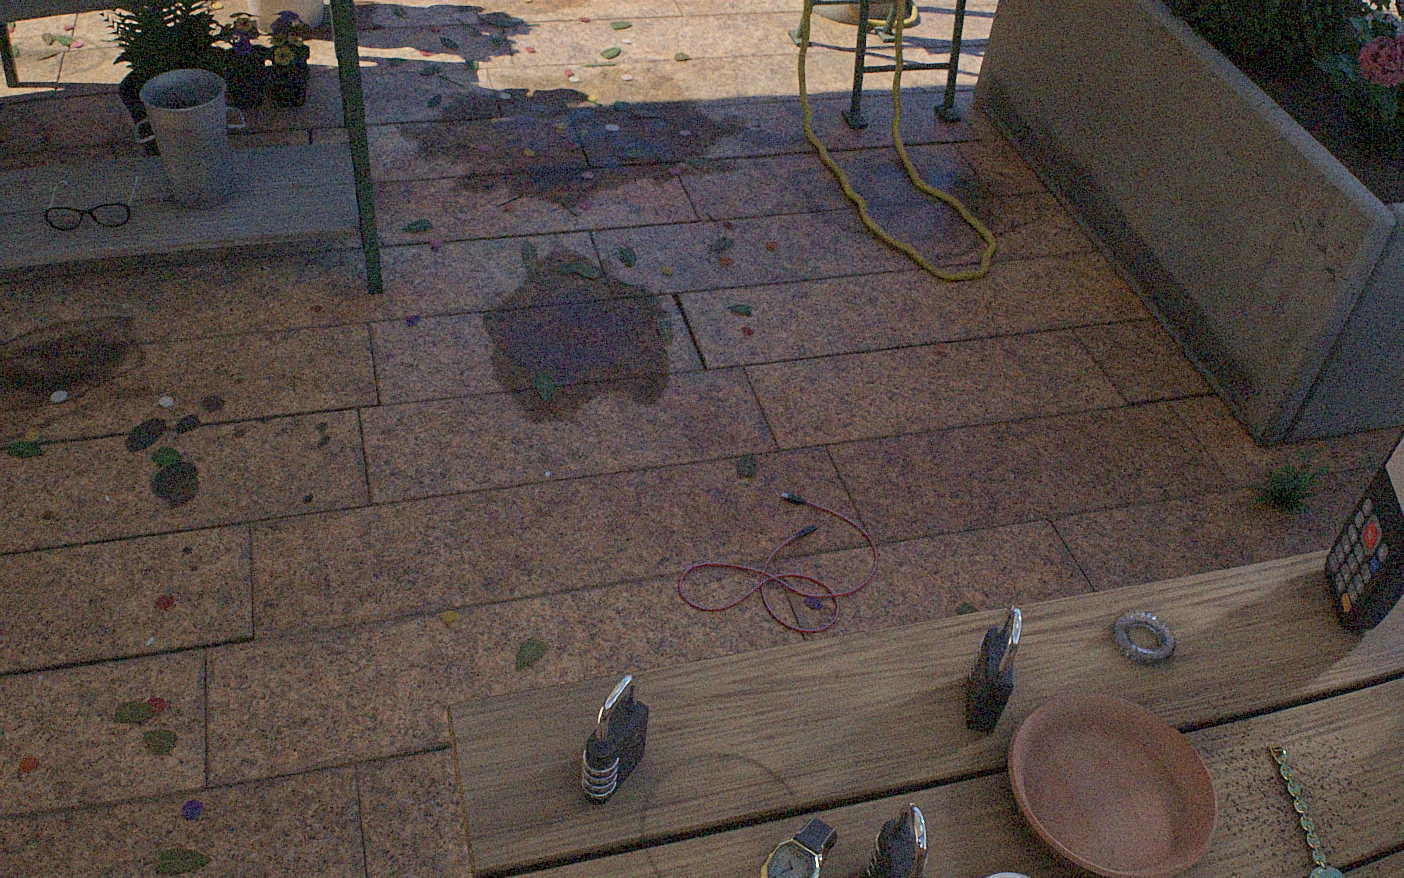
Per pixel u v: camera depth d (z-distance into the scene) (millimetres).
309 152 2262
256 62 2623
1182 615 788
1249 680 755
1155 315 2351
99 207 2020
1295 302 1989
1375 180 1951
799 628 1754
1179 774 691
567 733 686
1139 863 653
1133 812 675
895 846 605
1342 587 793
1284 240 1995
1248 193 2063
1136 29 2292
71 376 1987
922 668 740
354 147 1999
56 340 2045
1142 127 2316
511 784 661
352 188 2192
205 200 2102
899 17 2677
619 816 654
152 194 2128
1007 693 684
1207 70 2118
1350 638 786
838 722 707
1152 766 697
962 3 2721
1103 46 2399
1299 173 1940
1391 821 688
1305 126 2049
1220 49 2157
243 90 2571
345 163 2247
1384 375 2070
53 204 2086
